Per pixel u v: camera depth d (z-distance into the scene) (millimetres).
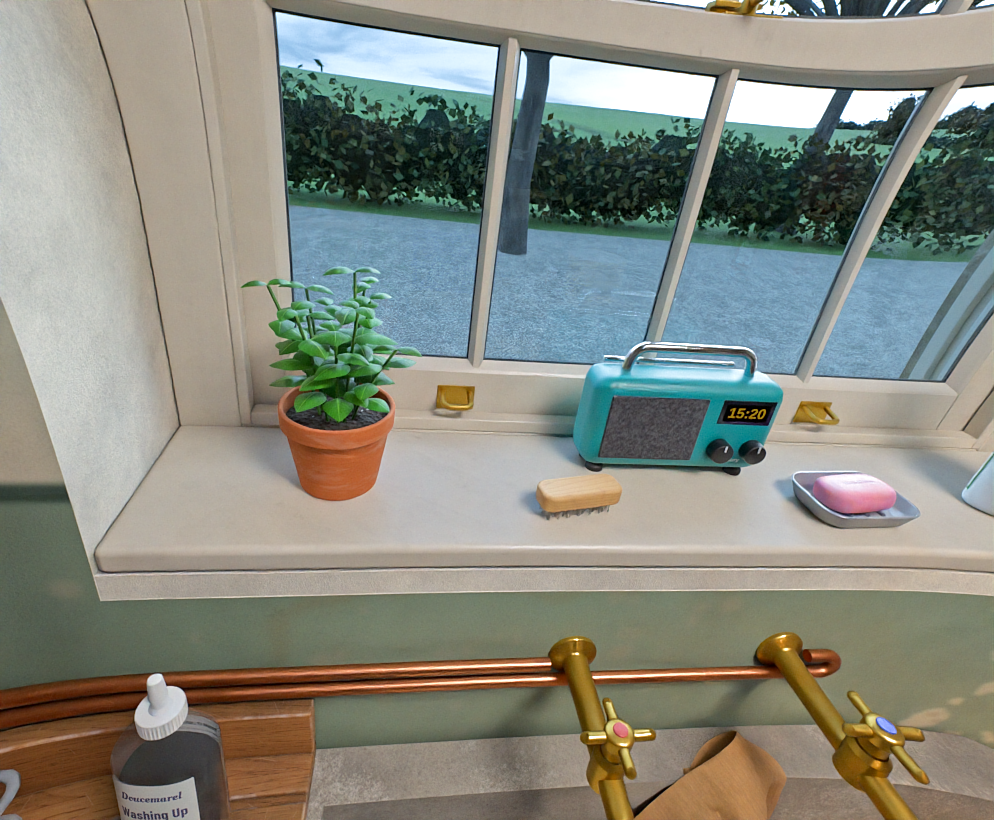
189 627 547
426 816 642
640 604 612
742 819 641
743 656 680
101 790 586
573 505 582
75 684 543
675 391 631
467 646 612
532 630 612
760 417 659
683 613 627
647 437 653
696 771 670
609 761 546
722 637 657
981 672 738
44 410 424
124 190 532
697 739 717
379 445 567
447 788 634
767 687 719
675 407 636
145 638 547
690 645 657
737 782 653
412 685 607
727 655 675
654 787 673
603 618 616
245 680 564
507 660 611
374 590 555
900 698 758
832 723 590
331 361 515
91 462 490
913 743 762
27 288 403
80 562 493
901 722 785
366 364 496
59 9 459
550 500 572
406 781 635
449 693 648
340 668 582
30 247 406
